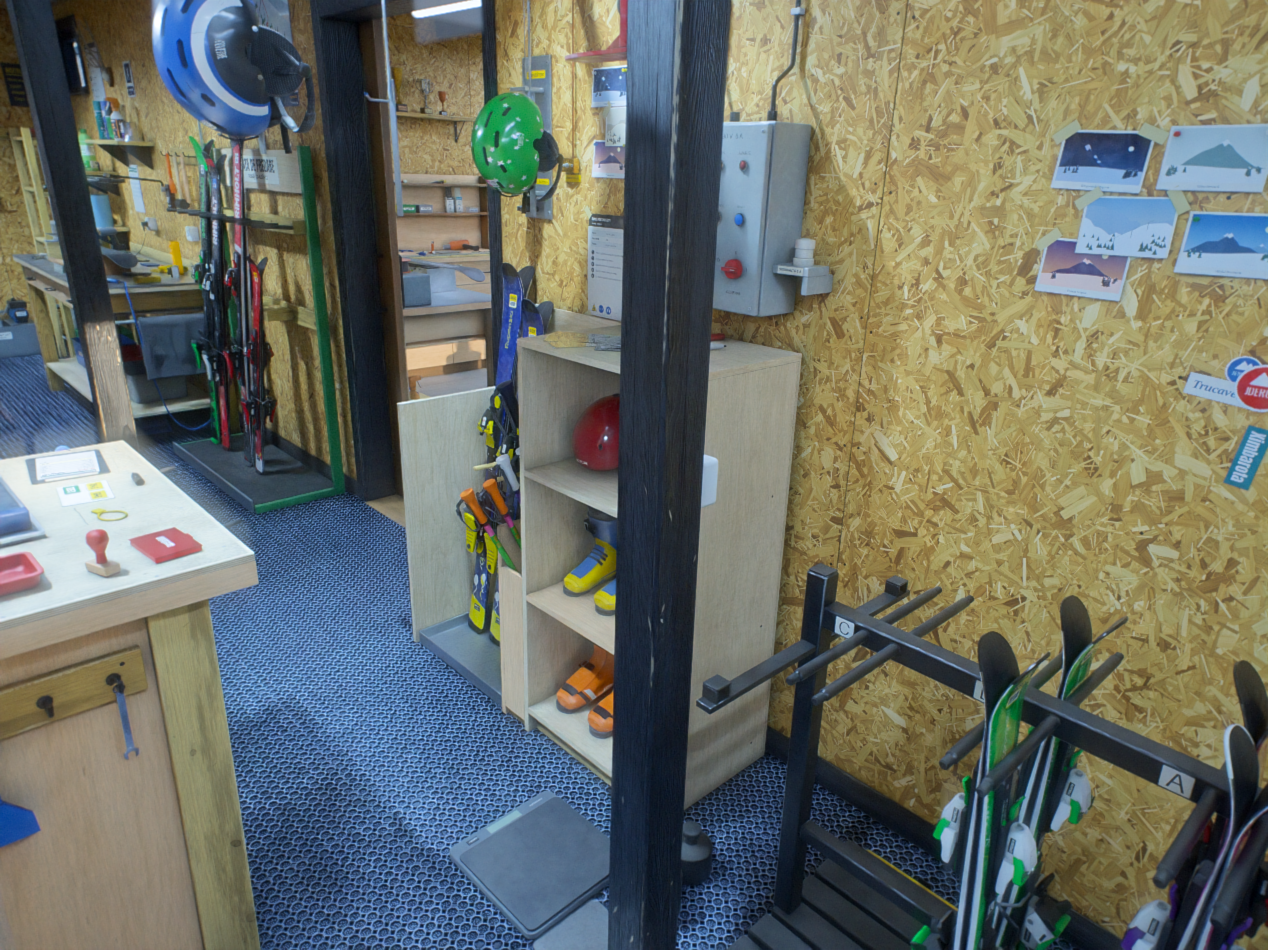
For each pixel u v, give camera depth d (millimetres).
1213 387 1451
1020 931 1390
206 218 4418
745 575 2109
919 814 2092
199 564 1415
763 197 1858
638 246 1184
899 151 1765
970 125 1650
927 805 2069
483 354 6809
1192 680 1576
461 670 2740
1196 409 1477
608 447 2123
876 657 1284
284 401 4633
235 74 1501
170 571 1389
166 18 1468
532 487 2242
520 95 2069
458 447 2831
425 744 2429
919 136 1728
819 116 1883
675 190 1120
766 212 1880
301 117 3737
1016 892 1358
